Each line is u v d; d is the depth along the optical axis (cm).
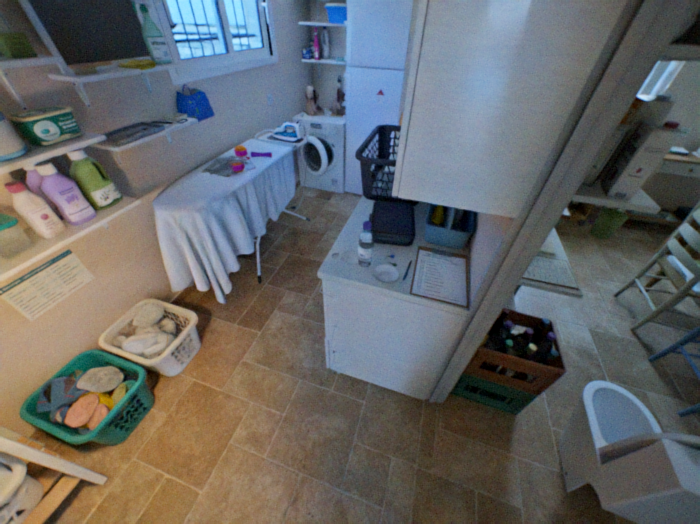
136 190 160.6
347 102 274.6
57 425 130.4
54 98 118.5
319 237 278.1
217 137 210.2
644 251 276.7
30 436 136.6
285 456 140.0
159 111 163.2
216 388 164.2
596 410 143.0
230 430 147.9
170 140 173.2
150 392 152.5
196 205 153.9
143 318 164.5
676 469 85.9
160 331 167.5
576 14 49.4
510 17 52.2
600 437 121.7
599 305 221.6
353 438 146.8
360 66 260.5
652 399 166.9
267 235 278.1
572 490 133.2
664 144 65.9
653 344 196.0
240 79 219.6
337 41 303.1
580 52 52.2
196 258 168.9
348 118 289.0
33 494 109.0
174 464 136.2
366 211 153.8
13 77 106.2
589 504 129.5
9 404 126.9
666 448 90.2
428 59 60.1
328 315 135.0
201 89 187.3
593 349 191.4
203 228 159.2
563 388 170.3
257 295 219.0
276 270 240.9
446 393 152.1
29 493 107.3
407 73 215.7
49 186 109.3
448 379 142.6
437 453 142.9
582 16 49.3
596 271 252.1
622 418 137.6
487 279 95.3
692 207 297.1
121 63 133.0
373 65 251.5
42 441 141.7
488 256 96.3
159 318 170.4
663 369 181.7
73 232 117.7
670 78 246.3
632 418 134.4
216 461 137.6
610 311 217.3
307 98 307.4
